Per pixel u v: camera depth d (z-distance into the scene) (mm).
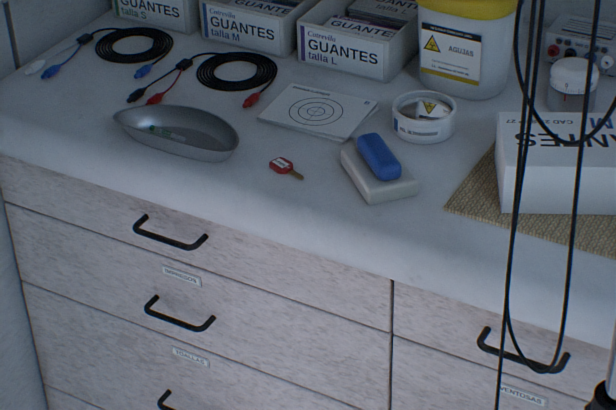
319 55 1604
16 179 1636
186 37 1705
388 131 1470
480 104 1520
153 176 1415
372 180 1338
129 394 1777
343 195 1353
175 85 1585
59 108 1541
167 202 1414
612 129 1327
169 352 1667
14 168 1625
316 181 1379
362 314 1423
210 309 1568
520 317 1224
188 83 1588
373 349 1446
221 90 1567
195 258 1528
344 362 1486
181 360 1663
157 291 1607
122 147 1455
